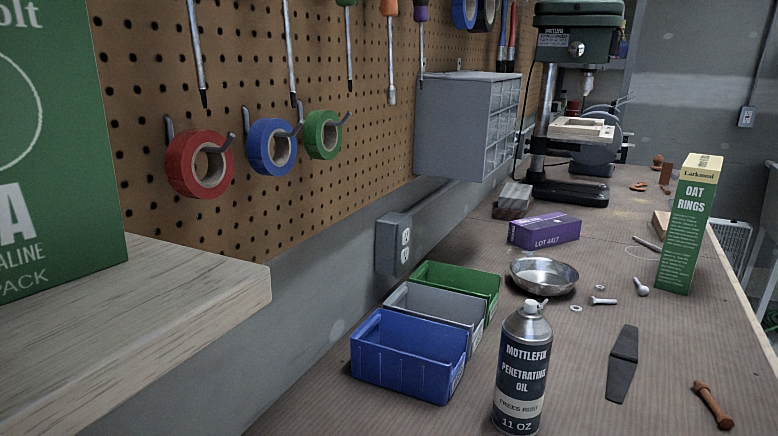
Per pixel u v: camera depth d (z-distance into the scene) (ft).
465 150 3.123
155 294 0.628
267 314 2.206
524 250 4.299
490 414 2.322
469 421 2.273
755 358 2.848
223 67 1.612
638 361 2.774
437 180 4.131
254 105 1.778
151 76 1.374
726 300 3.523
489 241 4.479
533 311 2.062
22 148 0.576
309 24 2.001
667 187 6.605
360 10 2.353
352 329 2.988
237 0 1.621
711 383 2.611
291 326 2.407
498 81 3.232
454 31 3.648
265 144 1.641
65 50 0.596
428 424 2.246
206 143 1.406
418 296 3.074
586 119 6.023
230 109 1.672
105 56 1.263
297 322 2.452
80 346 0.517
